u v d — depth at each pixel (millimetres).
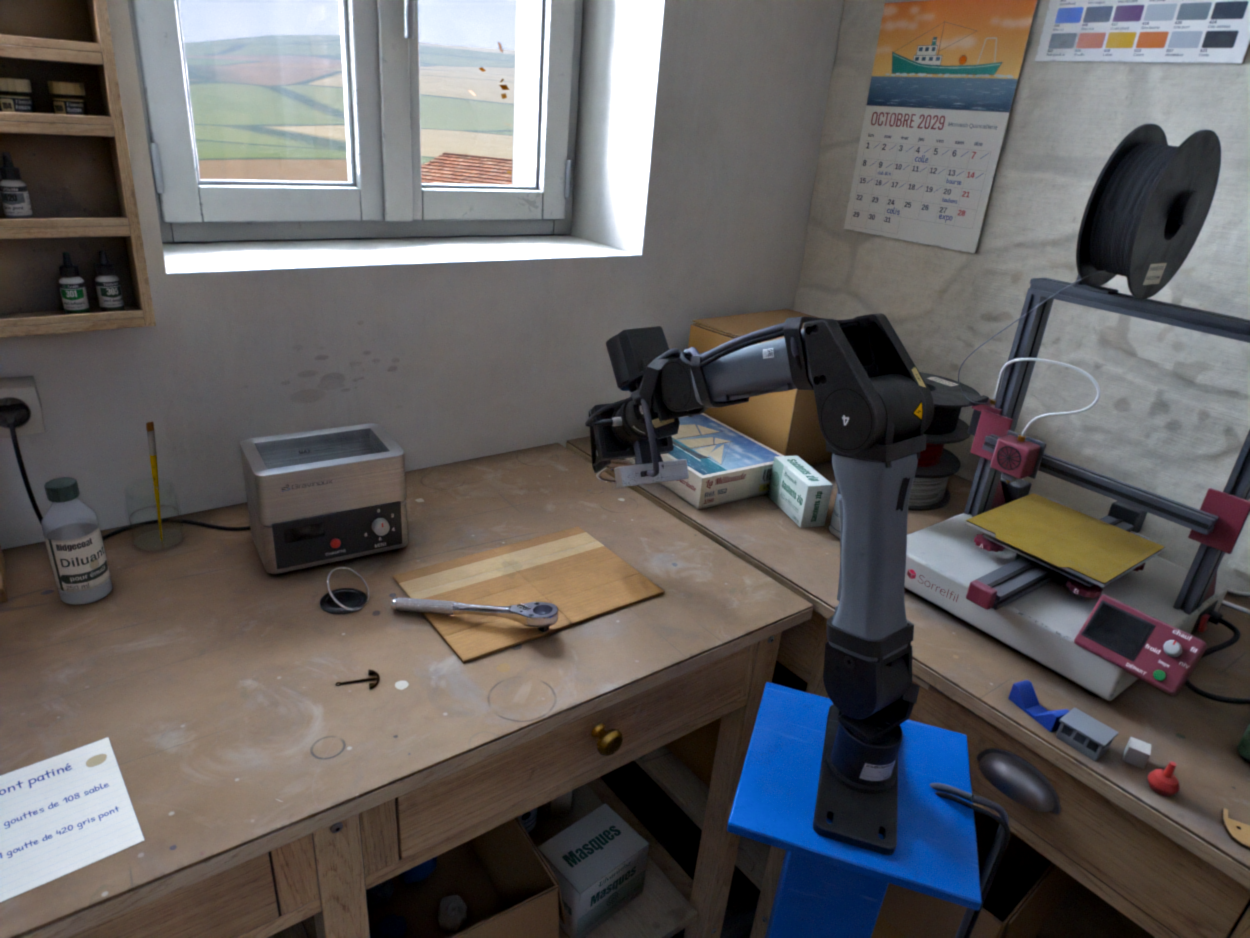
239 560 1056
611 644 951
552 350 1442
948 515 1360
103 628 901
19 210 875
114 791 693
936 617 1060
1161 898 810
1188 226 974
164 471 1121
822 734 857
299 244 1308
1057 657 942
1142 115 1175
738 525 1265
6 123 822
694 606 1041
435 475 1348
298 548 1018
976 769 964
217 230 1258
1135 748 819
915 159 1474
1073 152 1263
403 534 1097
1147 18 1139
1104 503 1328
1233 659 1020
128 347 1036
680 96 1398
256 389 1155
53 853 631
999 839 781
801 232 1712
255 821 678
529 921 1087
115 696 802
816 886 814
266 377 1157
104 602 946
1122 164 926
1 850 629
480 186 1488
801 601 1072
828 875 803
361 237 1397
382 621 957
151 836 655
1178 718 901
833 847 720
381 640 923
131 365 1046
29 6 847
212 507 1182
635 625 991
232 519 1155
